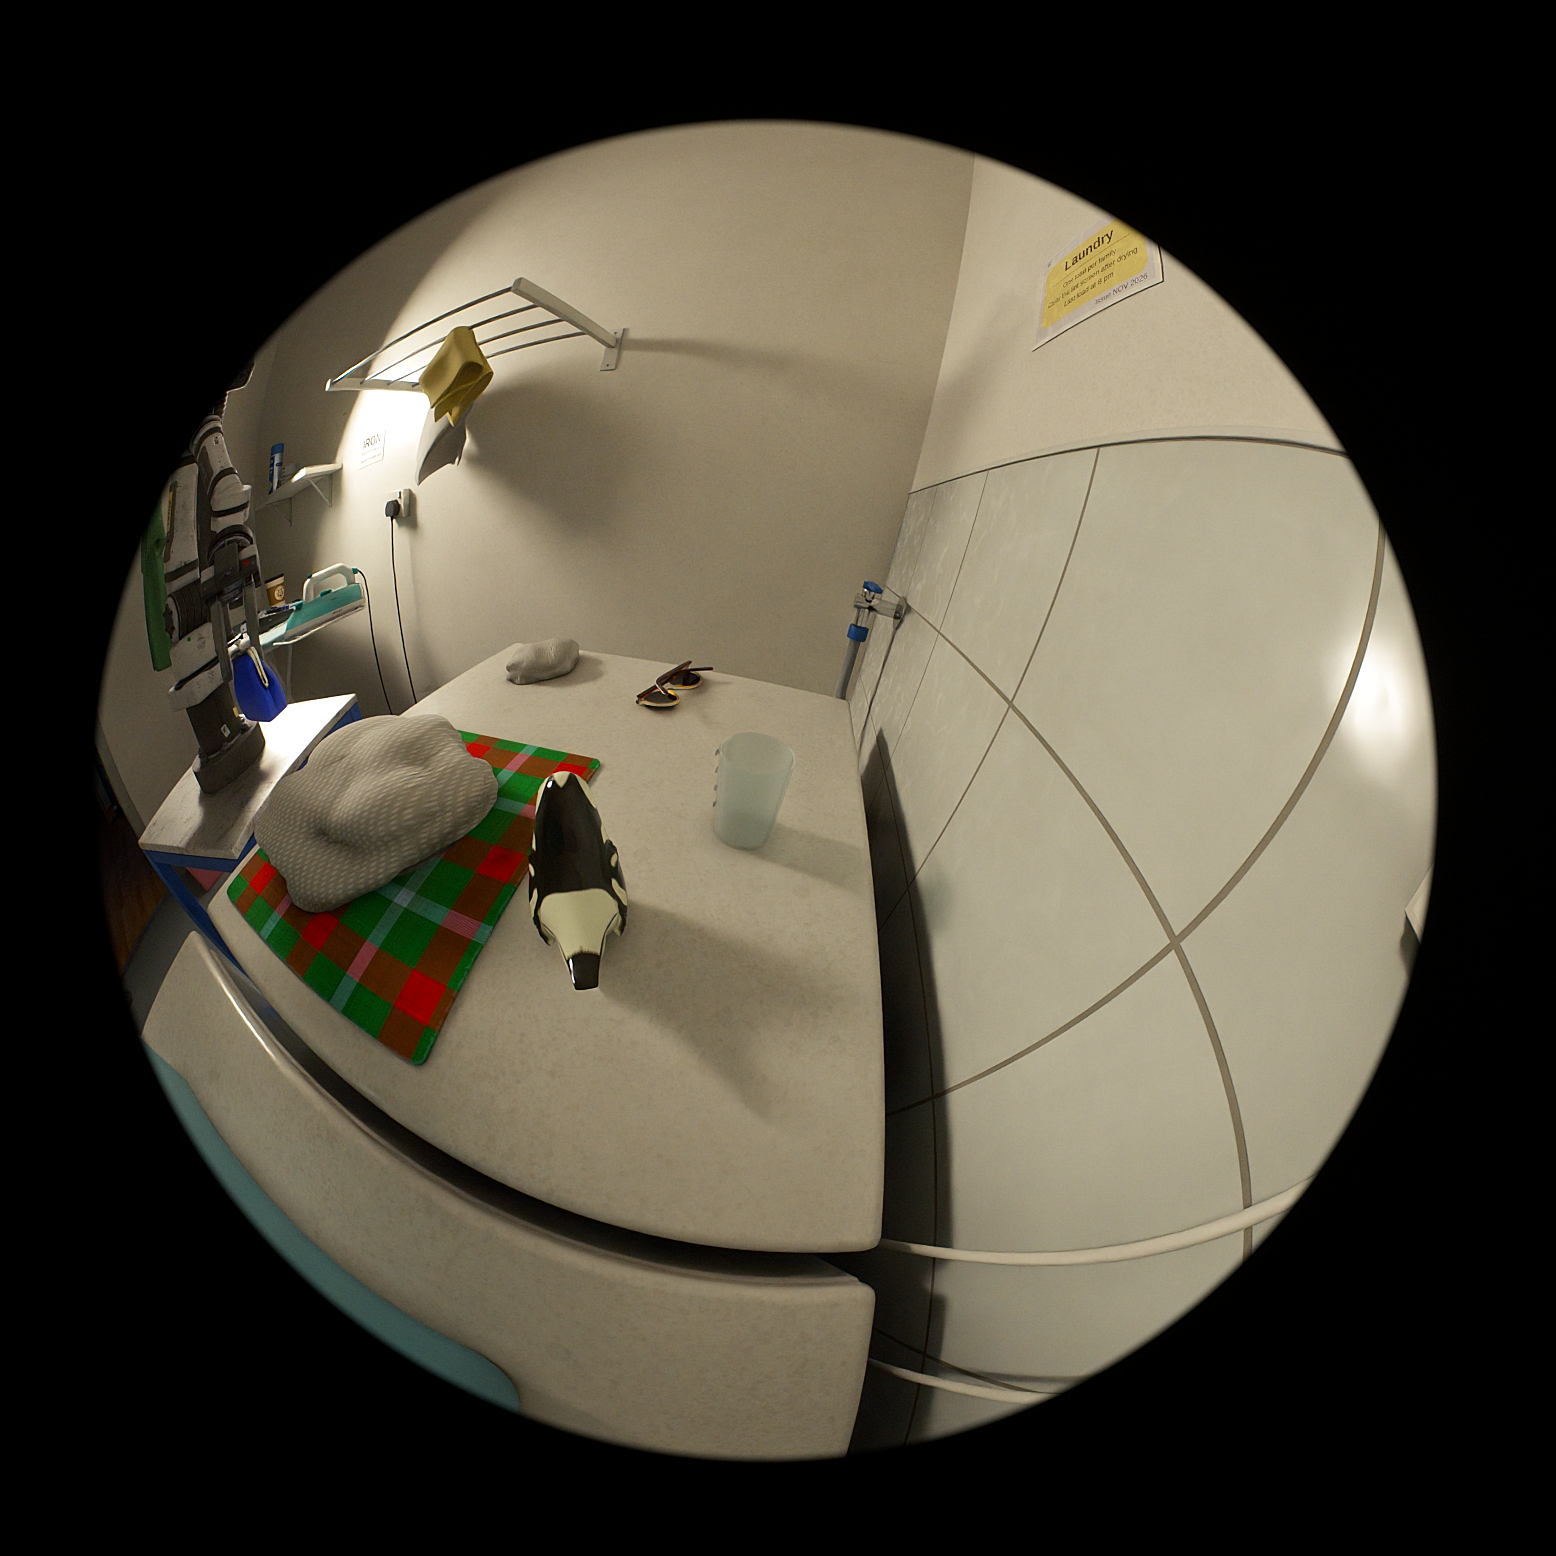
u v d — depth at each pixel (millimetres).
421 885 208
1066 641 189
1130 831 129
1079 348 108
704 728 436
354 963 147
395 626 863
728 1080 171
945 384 415
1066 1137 98
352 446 467
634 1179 120
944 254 231
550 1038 166
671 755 385
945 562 408
